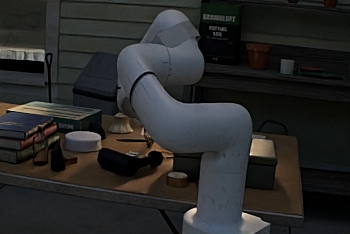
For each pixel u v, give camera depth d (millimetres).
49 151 1443
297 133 3365
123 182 1241
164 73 974
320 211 3162
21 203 2947
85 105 3147
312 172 3212
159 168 1370
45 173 1258
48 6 3525
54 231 2626
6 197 3013
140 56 929
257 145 1347
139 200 1179
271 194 1229
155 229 2760
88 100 3125
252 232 872
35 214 2814
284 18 3246
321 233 2829
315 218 3045
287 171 1420
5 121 1393
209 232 862
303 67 3115
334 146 3325
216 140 836
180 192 1203
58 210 2901
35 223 2698
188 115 815
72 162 1349
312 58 3206
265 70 2973
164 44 986
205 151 854
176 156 1276
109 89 3014
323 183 3007
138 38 3453
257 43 3259
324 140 3335
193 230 880
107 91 3014
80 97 3167
